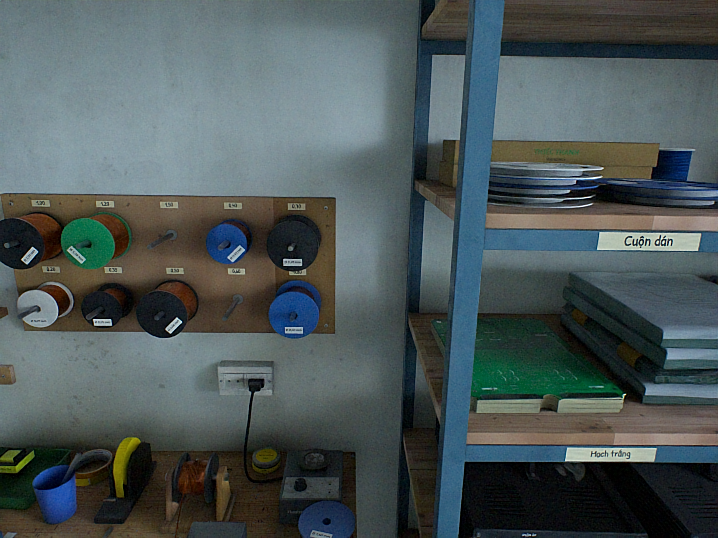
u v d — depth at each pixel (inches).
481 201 21.23
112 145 37.67
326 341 42.29
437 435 41.28
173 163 38.09
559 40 34.94
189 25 35.49
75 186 38.46
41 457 43.04
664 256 40.65
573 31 31.96
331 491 36.50
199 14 35.30
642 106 37.42
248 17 35.40
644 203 25.38
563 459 24.95
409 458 39.97
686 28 30.60
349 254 40.24
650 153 32.08
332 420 44.38
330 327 41.19
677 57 36.11
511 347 32.60
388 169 38.44
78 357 42.38
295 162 38.20
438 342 34.66
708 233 21.87
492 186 24.50
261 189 38.72
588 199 27.16
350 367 42.99
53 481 37.49
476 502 29.53
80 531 35.55
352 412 44.19
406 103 37.13
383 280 40.88
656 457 25.00
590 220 21.72
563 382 28.02
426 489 36.49
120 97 36.74
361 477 46.06
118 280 39.83
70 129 37.31
